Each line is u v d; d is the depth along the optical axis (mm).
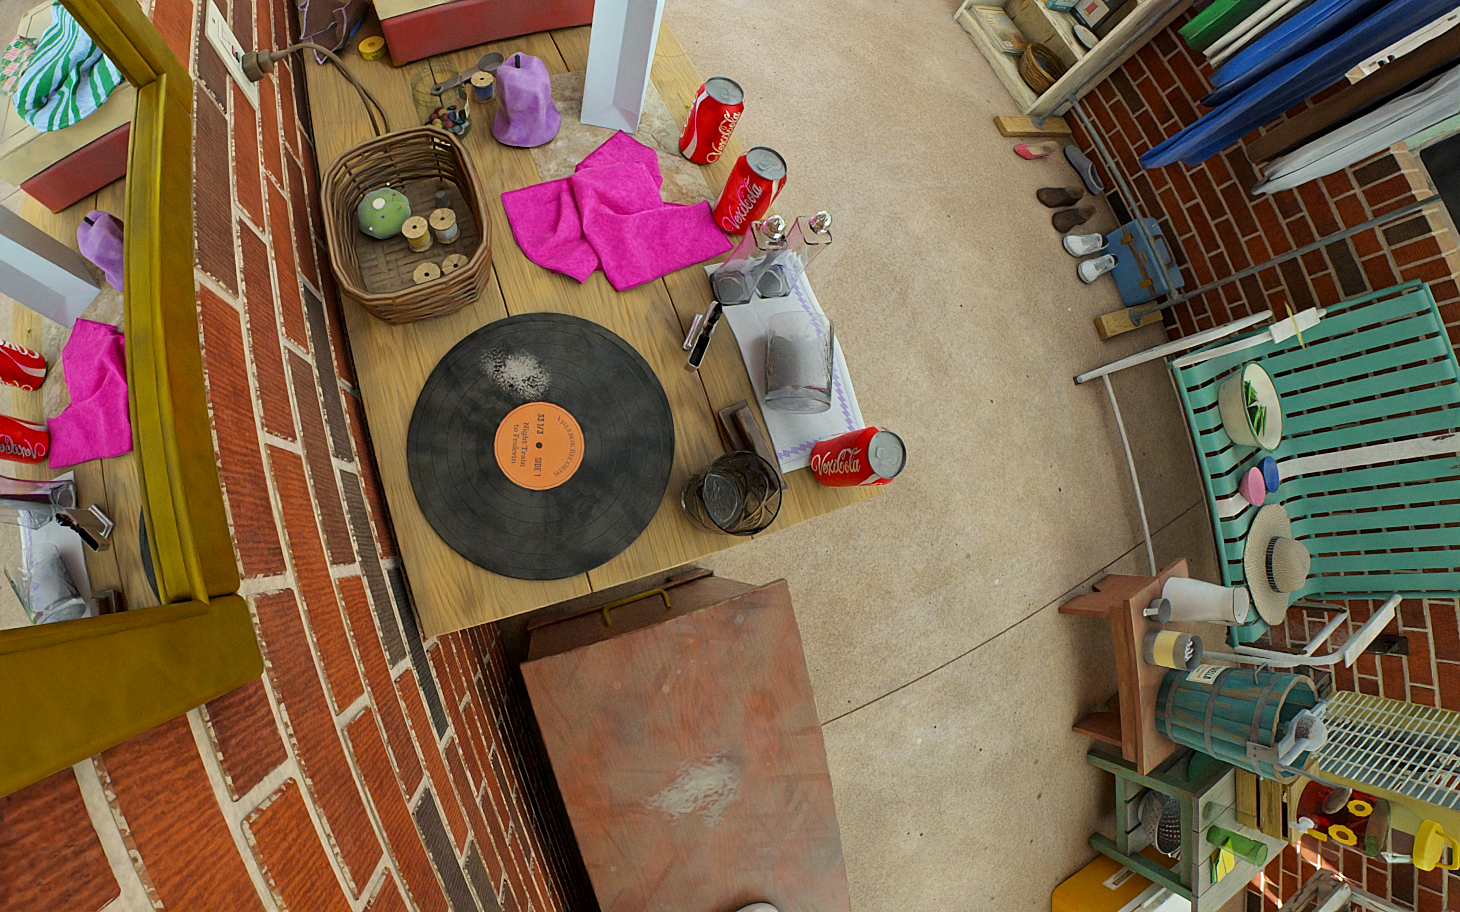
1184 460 1313
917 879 1195
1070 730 1227
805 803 774
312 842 246
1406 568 616
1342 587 763
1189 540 1280
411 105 655
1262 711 648
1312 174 663
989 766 1228
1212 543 1208
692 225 616
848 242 1403
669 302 616
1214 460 933
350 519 498
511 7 597
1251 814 711
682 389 605
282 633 305
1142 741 937
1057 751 1221
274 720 262
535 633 1126
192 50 326
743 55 1486
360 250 626
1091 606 1160
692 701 799
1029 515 1308
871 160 1437
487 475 593
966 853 1197
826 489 591
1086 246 1353
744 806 777
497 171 639
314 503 428
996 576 1292
